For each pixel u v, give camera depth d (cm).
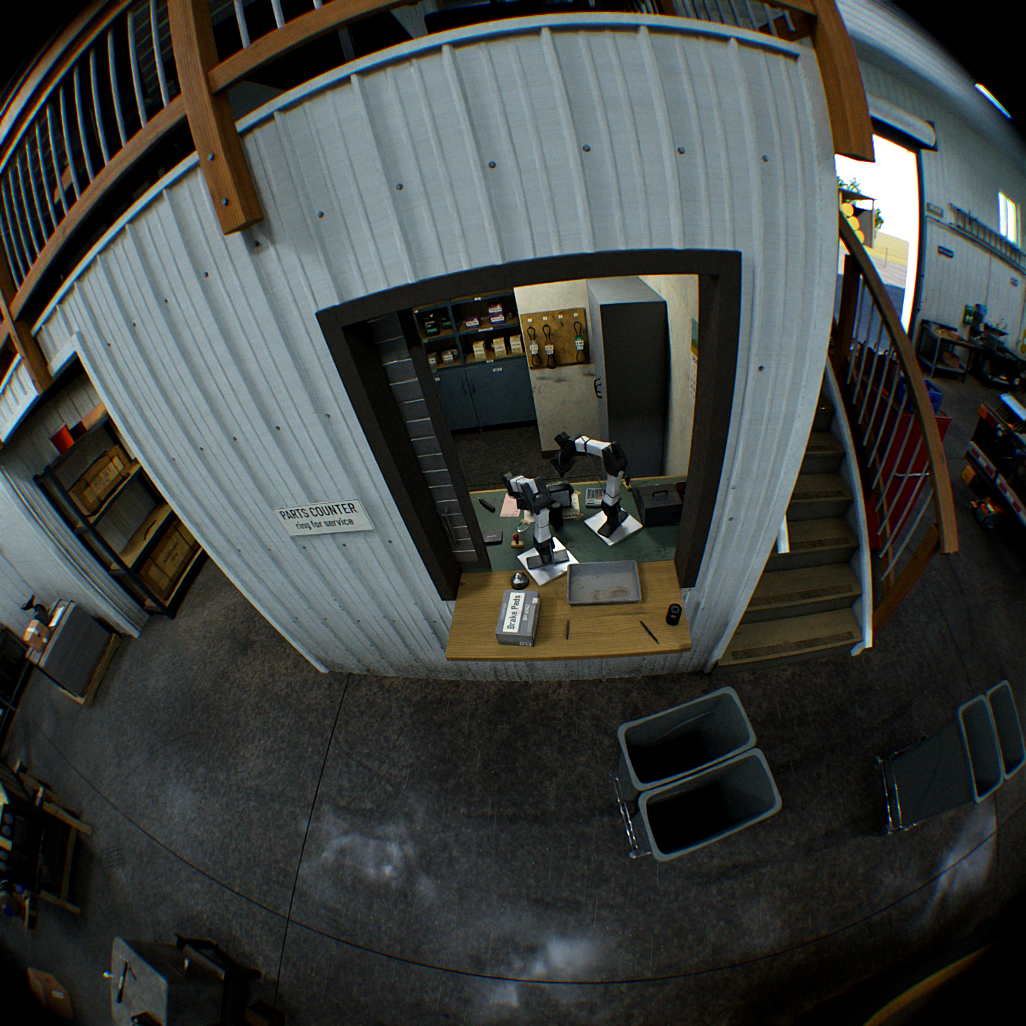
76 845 152.7
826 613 203.6
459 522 177.4
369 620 216.5
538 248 85.0
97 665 305.2
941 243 259.9
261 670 290.8
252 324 103.4
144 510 376.2
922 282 328.6
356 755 229.2
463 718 238.0
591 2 140.5
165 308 97.1
